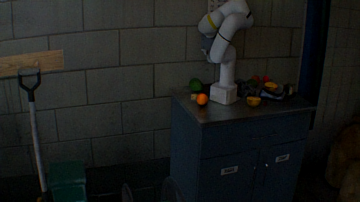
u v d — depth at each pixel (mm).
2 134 1626
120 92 1788
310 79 2049
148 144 1969
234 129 1538
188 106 1616
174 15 1730
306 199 2260
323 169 2634
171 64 1831
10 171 1718
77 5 1537
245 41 1937
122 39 1684
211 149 1534
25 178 1763
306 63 2011
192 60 1870
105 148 1881
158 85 1850
